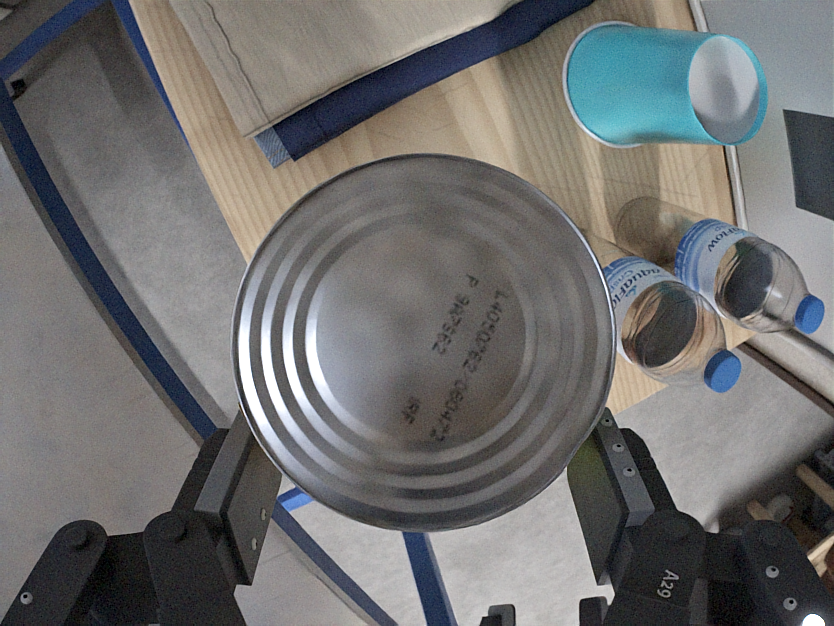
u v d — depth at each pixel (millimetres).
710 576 79
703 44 231
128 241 1109
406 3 281
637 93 269
